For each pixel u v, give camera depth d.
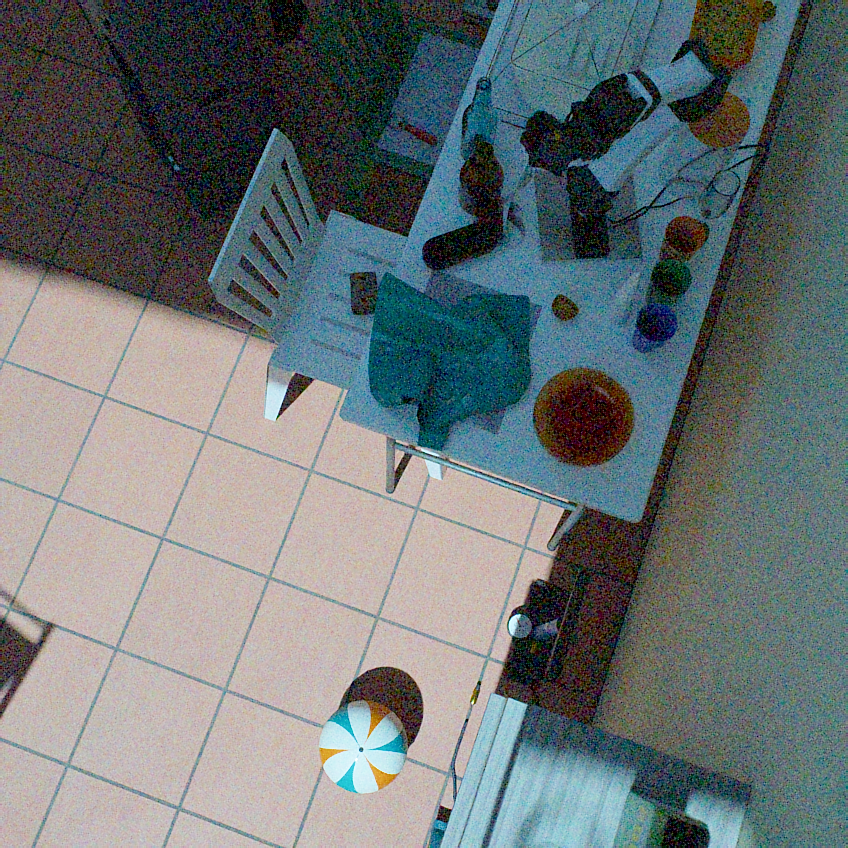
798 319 1.920
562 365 2.009
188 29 2.138
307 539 2.667
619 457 1.966
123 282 2.832
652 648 2.179
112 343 2.790
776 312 2.121
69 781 2.523
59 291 2.824
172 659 2.593
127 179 2.905
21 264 2.842
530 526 2.680
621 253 2.056
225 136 2.563
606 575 2.651
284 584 2.640
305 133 2.942
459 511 2.687
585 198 1.936
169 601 2.627
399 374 1.957
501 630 2.615
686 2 2.203
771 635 1.451
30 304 2.816
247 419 2.742
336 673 2.587
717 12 2.146
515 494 2.698
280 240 2.864
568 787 1.313
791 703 1.286
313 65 2.994
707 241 2.072
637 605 2.511
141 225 2.872
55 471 2.705
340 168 2.917
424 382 1.927
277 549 2.660
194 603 2.626
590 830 1.301
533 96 2.121
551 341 2.020
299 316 2.358
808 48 2.859
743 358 2.285
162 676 2.583
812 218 2.093
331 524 2.676
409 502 2.691
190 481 2.701
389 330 1.998
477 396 1.952
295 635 2.609
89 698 2.569
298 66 2.993
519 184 1.945
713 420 2.376
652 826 1.150
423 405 1.902
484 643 2.607
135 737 2.548
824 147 2.213
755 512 1.753
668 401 1.993
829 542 1.350
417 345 2.012
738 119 1.890
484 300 2.022
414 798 2.518
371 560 2.655
